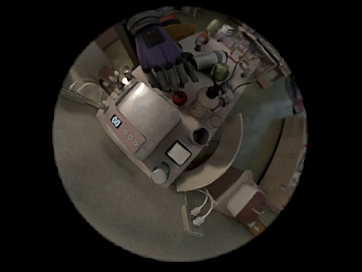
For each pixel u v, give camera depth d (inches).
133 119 8.85
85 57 18.61
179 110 13.01
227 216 15.69
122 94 11.31
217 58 11.07
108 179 6.11
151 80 5.51
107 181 5.83
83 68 21.76
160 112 9.17
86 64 21.76
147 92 9.07
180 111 13.02
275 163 39.01
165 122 9.53
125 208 4.97
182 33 14.50
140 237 3.37
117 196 5.41
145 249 2.62
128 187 7.40
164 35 3.51
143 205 6.69
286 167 29.22
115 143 12.20
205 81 13.54
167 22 25.52
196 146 12.98
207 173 13.12
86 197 3.05
